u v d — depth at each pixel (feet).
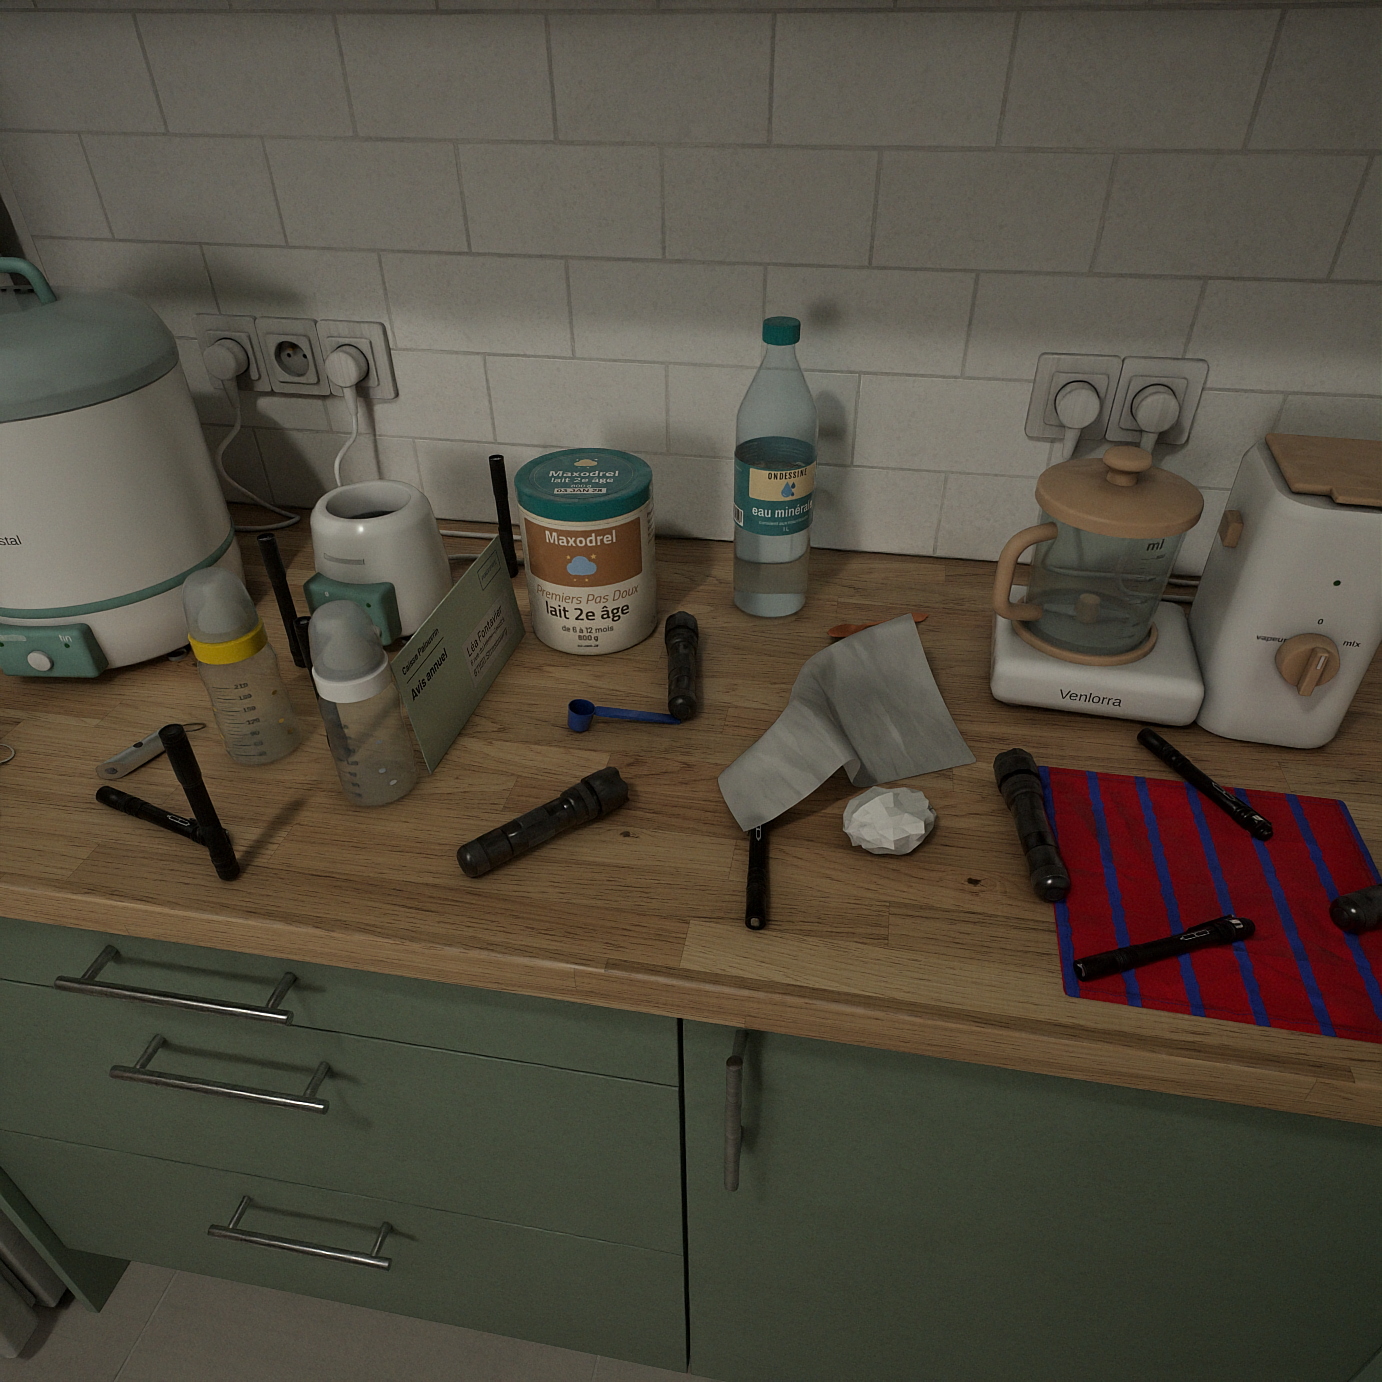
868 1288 3.082
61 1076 3.225
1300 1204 2.420
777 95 2.881
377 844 2.497
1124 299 3.030
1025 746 2.778
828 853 2.455
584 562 2.953
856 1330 3.268
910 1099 2.460
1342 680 2.591
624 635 3.144
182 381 2.989
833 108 2.874
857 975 2.160
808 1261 3.050
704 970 2.175
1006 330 3.142
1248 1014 2.070
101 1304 4.406
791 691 2.998
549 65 2.944
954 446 3.392
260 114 3.170
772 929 2.265
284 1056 2.894
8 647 2.943
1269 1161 2.343
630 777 2.690
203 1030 2.890
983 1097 2.401
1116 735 2.813
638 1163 2.889
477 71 2.985
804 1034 2.174
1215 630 2.725
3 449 2.622
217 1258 3.912
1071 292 3.045
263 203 3.333
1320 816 2.539
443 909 2.323
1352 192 2.771
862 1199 2.780
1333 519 2.368
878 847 2.410
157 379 2.846
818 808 2.585
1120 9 2.630
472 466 3.773
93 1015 2.953
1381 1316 2.643
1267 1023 2.052
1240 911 2.290
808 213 3.047
